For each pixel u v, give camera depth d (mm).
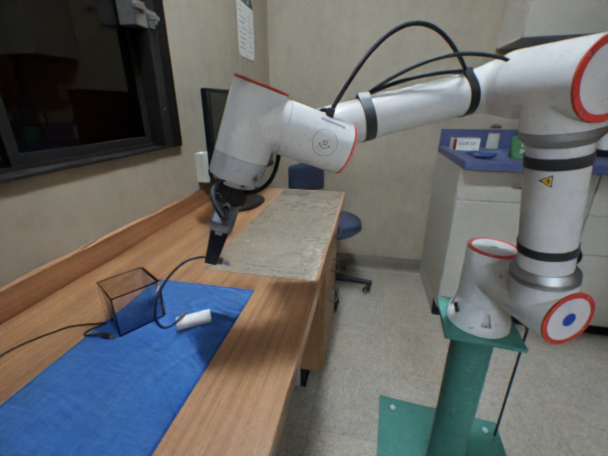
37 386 438
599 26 1344
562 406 1250
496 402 1264
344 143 441
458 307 798
